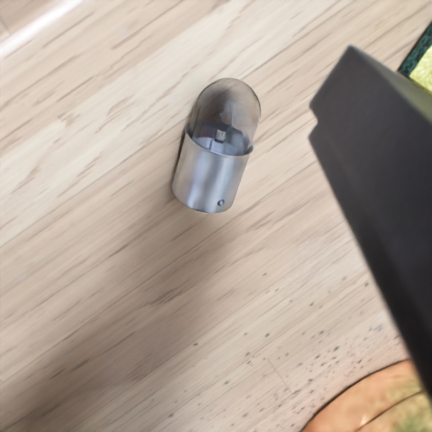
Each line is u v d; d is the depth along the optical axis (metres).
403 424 0.256
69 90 0.122
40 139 0.126
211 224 0.168
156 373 0.201
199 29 0.127
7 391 0.170
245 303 0.200
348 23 0.146
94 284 0.160
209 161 0.133
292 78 0.149
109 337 0.177
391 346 0.281
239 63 0.138
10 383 0.169
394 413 0.261
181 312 0.187
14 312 0.153
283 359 0.238
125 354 0.186
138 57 0.125
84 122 0.128
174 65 0.130
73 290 0.158
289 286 0.207
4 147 0.123
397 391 0.272
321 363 0.257
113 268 0.160
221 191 0.137
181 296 0.182
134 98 0.130
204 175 0.135
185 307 0.186
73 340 0.170
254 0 0.129
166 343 0.193
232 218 0.170
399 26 0.155
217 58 0.134
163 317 0.184
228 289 0.191
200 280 0.181
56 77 0.119
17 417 0.180
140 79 0.128
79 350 0.174
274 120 0.155
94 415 0.199
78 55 0.118
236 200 0.167
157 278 0.171
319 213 0.189
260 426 0.267
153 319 0.182
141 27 0.121
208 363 0.213
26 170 0.129
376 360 0.283
